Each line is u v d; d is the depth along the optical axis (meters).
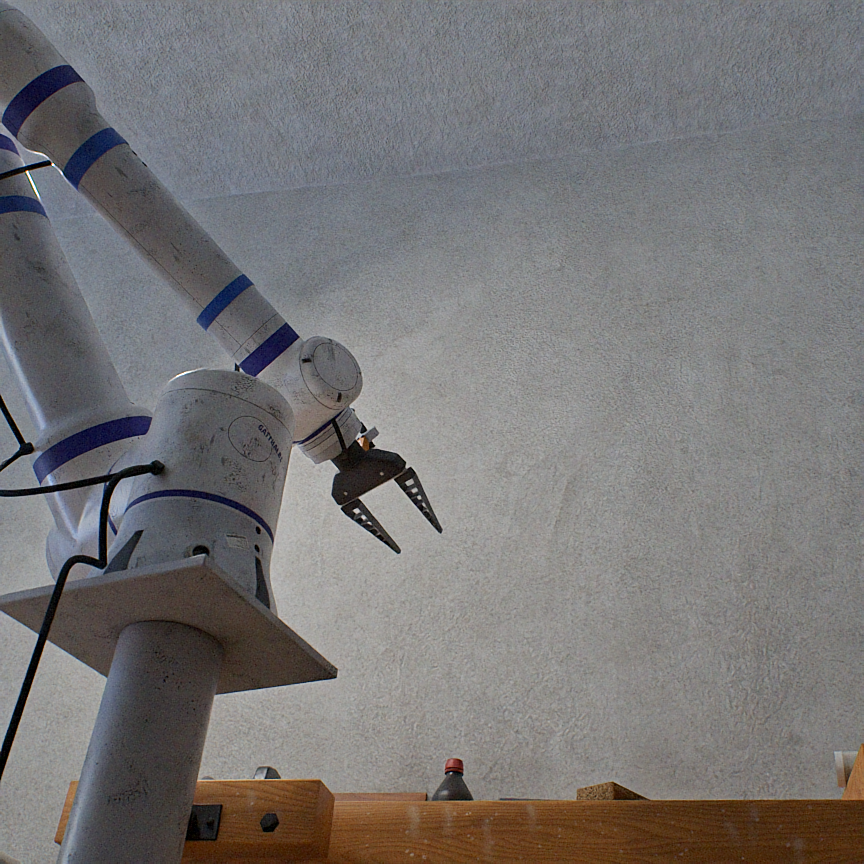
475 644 2.024
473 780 1.856
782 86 2.653
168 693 0.894
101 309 2.878
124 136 2.911
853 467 2.105
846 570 1.967
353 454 1.513
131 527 0.976
